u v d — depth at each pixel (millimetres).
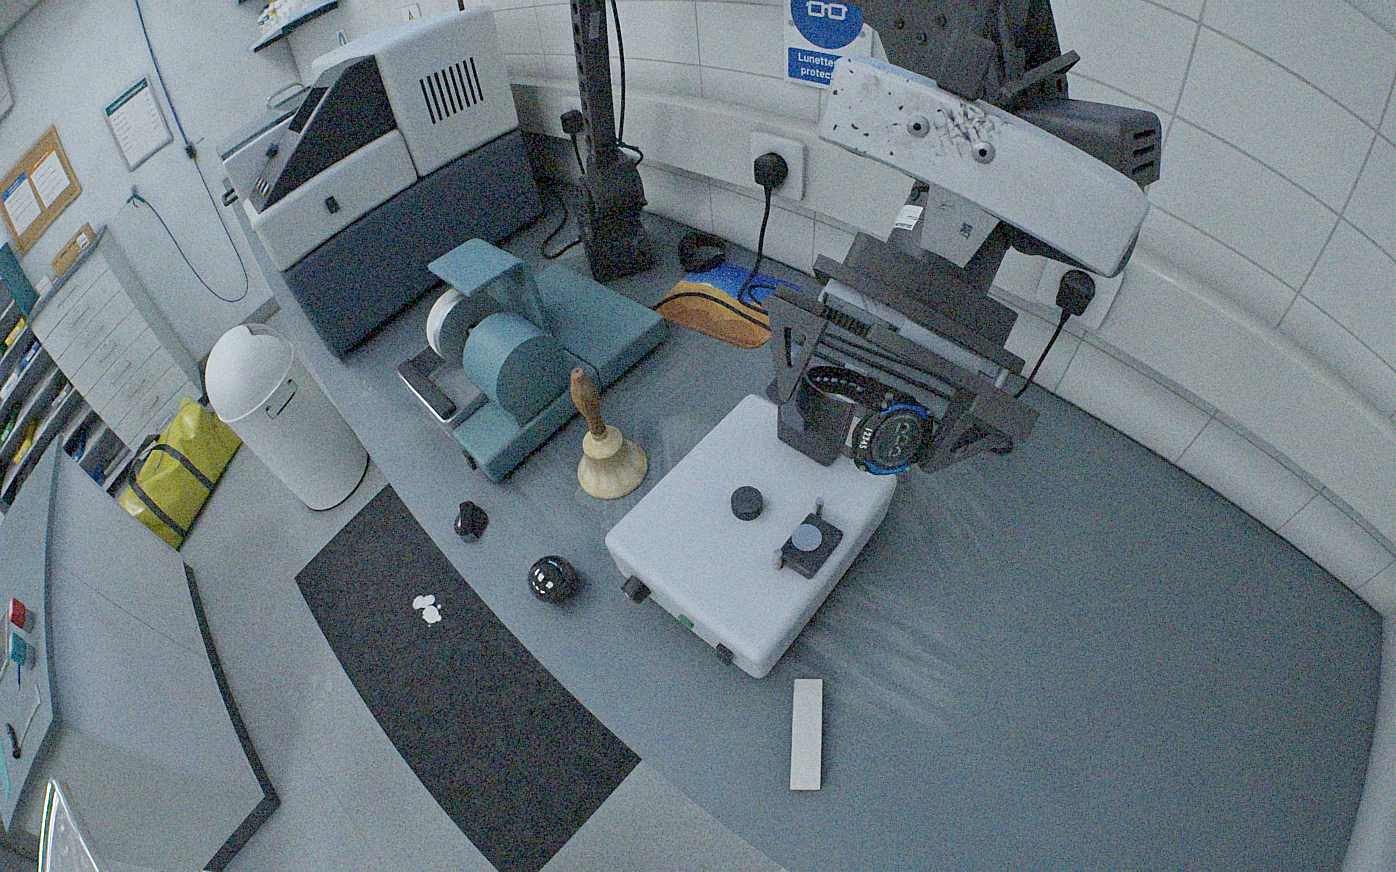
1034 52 208
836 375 329
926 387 670
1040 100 187
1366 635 382
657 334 714
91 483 942
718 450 525
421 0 910
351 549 1530
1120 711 414
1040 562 524
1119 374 577
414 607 1414
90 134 961
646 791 1129
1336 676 366
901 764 414
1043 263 523
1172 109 348
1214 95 307
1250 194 338
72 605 591
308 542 1548
